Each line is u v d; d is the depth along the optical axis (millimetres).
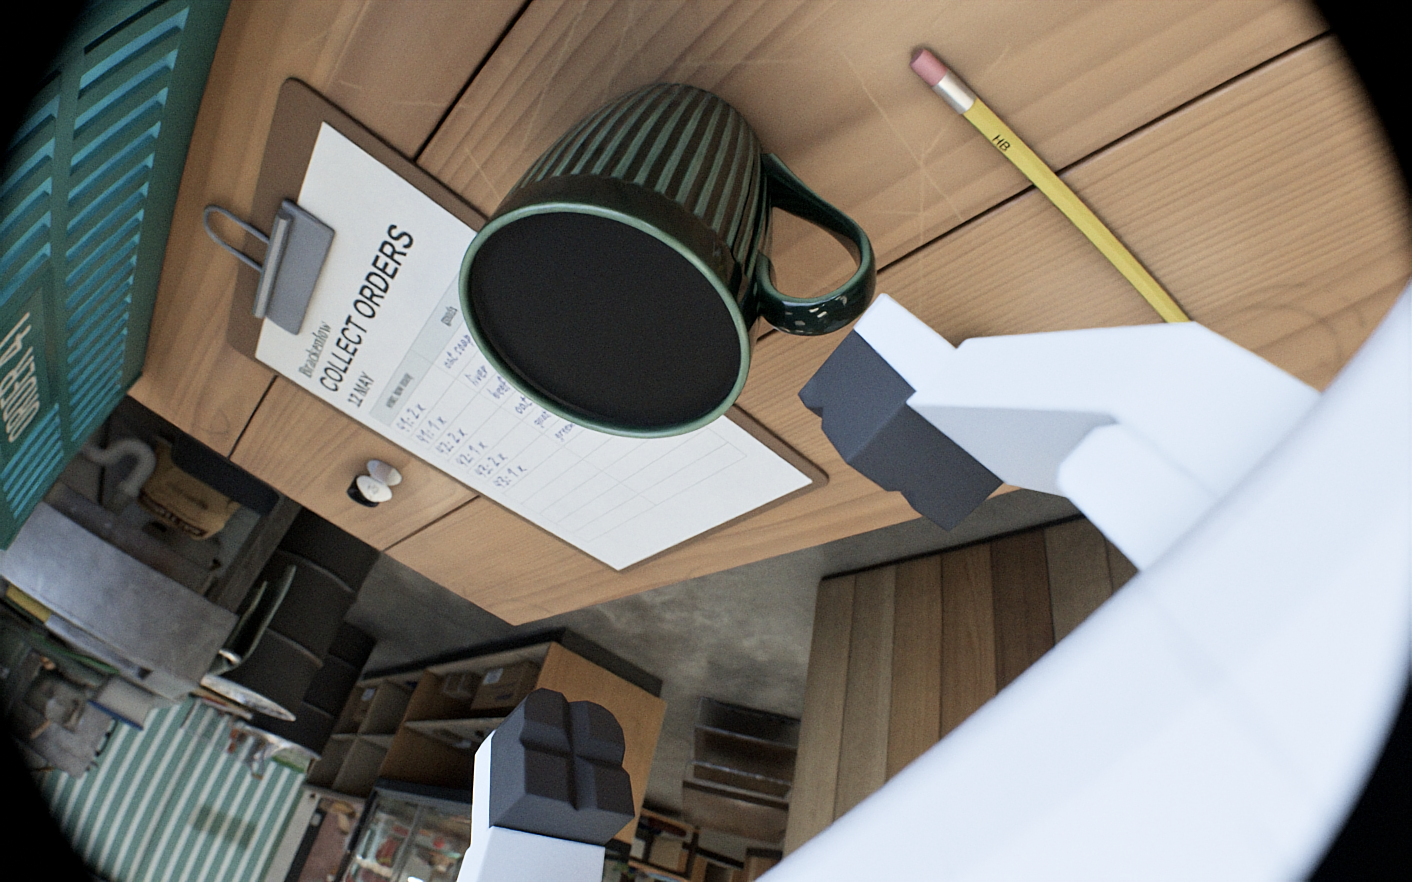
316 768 4294
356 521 571
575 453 403
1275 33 161
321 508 568
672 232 158
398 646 3906
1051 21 180
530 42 220
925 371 59
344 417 439
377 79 241
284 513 1391
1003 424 53
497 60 227
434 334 346
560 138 192
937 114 210
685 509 425
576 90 231
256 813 5537
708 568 489
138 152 239
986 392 52
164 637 1141
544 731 90
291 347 384
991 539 1713
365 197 283
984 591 1636
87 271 265
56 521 1062
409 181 273
